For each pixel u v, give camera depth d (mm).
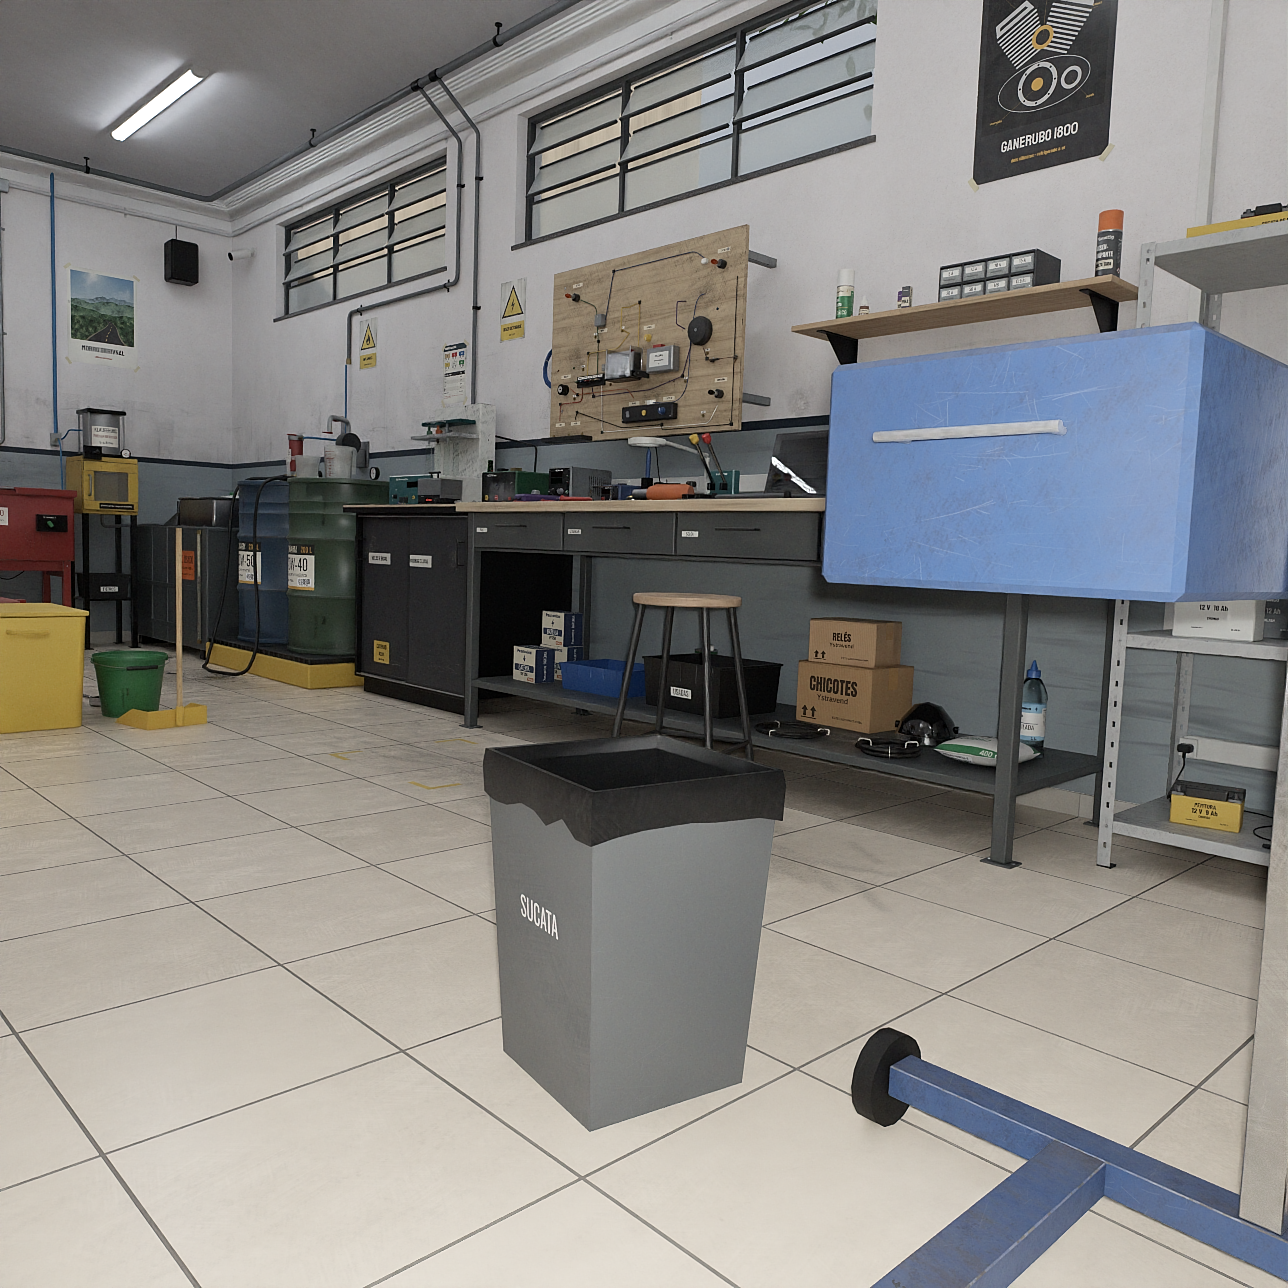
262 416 7043
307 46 4848
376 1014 1655
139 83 5312
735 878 1418
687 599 2748
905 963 1936
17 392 6484
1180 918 2234
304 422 6603
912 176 3424
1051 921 2188
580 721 4469
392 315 5794
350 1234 1131
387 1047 1549
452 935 1998
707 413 3778
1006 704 2547
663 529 3376
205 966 1816
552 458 4823
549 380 4820
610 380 4022
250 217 7051
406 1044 1560
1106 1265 1122
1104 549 869
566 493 4274
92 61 5080
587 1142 1321
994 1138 1255
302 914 2081
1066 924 2173
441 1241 1125
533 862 1420
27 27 4756
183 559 6287
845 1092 1467
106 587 6584
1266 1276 1114
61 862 2353
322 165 6232
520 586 4549
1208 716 2830
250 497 5734
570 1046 1370
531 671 4175
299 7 4492
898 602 3518
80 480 6424
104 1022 1598
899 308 3359
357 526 5025
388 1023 1626
